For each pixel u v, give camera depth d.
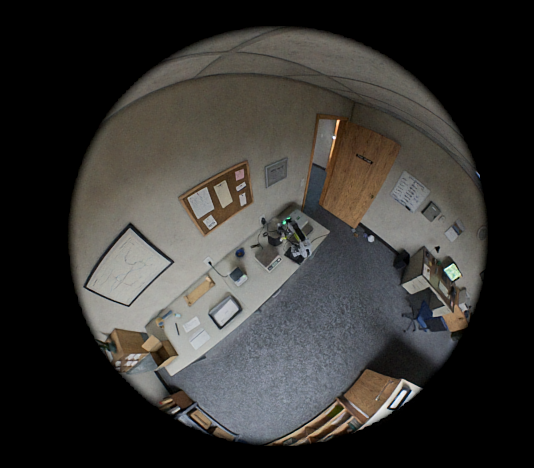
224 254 1.407
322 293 2.051
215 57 0.130
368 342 1.485
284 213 1.807
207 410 0.693
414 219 1.696
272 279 1.310
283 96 0.675
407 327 1.463
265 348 1.558
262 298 1.200
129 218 0.456
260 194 1.278
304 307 1.930
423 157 1.013
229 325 1.035
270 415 0.797
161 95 0.222
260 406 0.918
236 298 1.189
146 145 0.345
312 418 0.712
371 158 1.620
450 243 1.129
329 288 2.095
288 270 1.365
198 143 0.567
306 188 1.908
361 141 1.553
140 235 0.551
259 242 1.550
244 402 0.947
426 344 1.056
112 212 0.343
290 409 0.883
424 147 0.903
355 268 2.284
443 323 0.639
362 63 0.117
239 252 1.464
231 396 0.995
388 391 0.447
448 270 1.118
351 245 2.570
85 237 0.200
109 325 0.379
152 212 0.576
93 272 0.267
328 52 0.117
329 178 2.531
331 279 2.184
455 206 0.845
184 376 1.059
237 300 1.179
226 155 0.758
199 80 0.288
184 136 0.477
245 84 0.457
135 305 0.673
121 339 0.430
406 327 1.470
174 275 0.970
